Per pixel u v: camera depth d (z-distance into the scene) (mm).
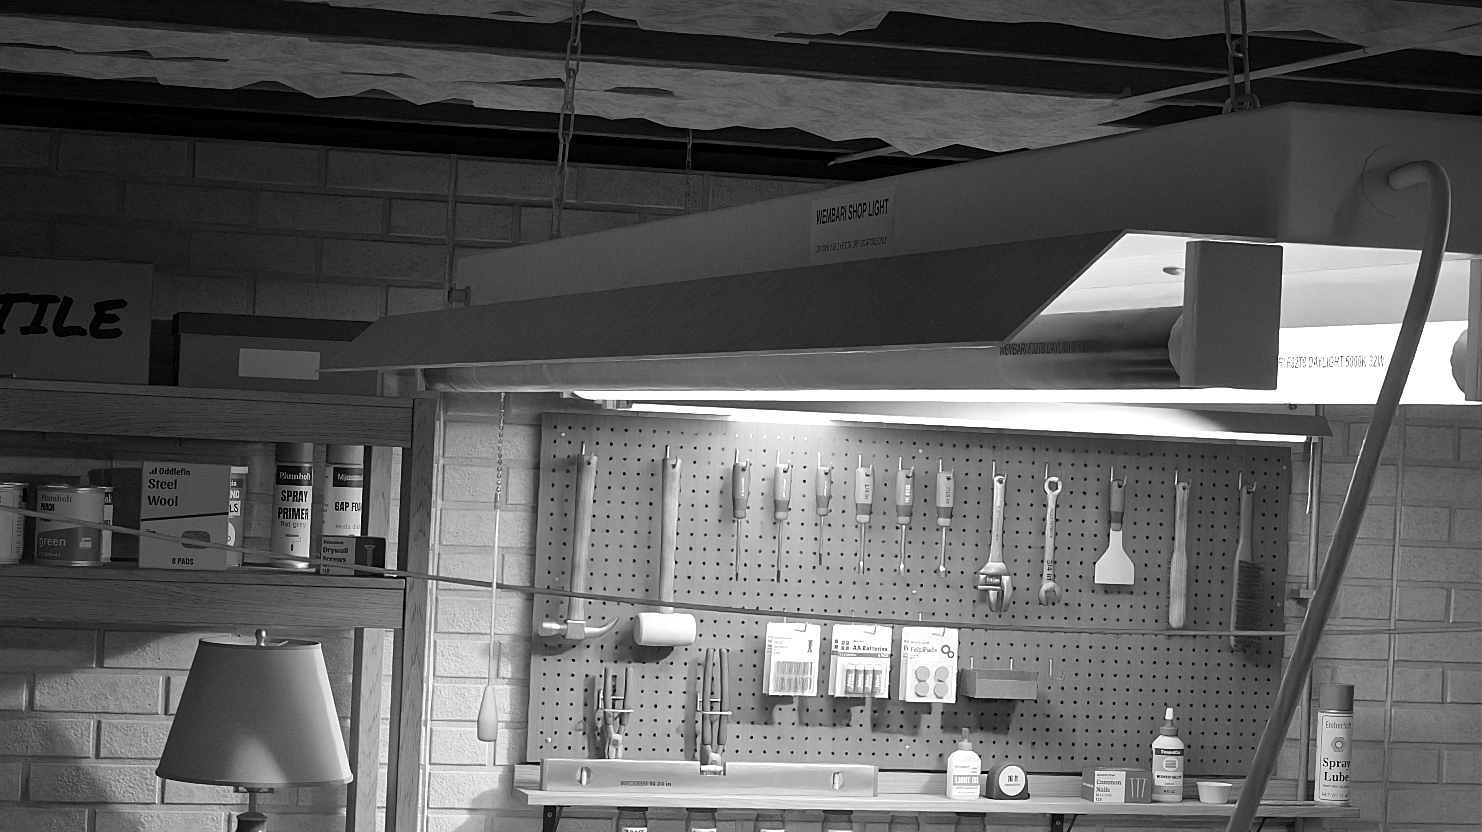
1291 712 1020
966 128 5290
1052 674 6501
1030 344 1169
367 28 4808
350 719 6150
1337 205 1044
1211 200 1088
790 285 1325
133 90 5931
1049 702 6504
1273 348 1043
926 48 4608
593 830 6295
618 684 6280
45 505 5654
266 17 4771
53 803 6043
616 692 6279
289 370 5794
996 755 6473
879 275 1224
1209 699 6586
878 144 6287
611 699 6248
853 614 6393
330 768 5791
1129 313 1102
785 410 5752
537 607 6239
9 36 4866
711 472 6323
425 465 5721
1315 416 6046
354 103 6032
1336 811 6537
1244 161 1066
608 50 4899
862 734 6403
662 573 6255
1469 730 6759
